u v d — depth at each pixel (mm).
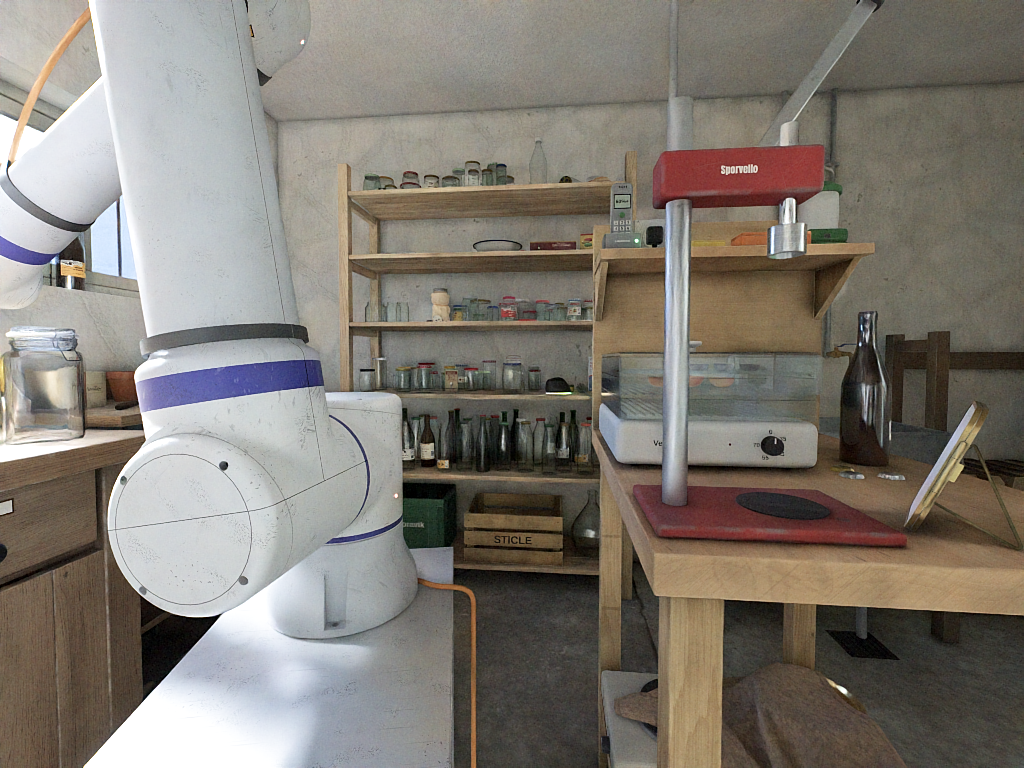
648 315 1118
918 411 2151
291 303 459
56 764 807
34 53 1294
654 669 1508
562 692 1404
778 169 469
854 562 396
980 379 2122
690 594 410
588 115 2254
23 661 756
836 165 2112
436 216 2300
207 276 395
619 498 642
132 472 374
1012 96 2064
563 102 2227
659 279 1112
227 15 430
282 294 444
